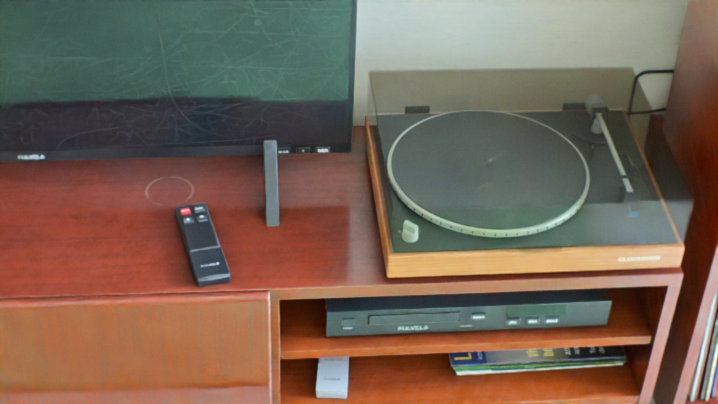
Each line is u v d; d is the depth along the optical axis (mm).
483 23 2096
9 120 1903
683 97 2052
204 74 1885
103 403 1930
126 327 1837
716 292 2008
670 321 1960
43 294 1817
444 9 2073
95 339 1846
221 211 1975
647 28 2129
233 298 1825
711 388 2169
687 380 2107
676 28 2134
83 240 1910
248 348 1884
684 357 2081
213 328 1853
